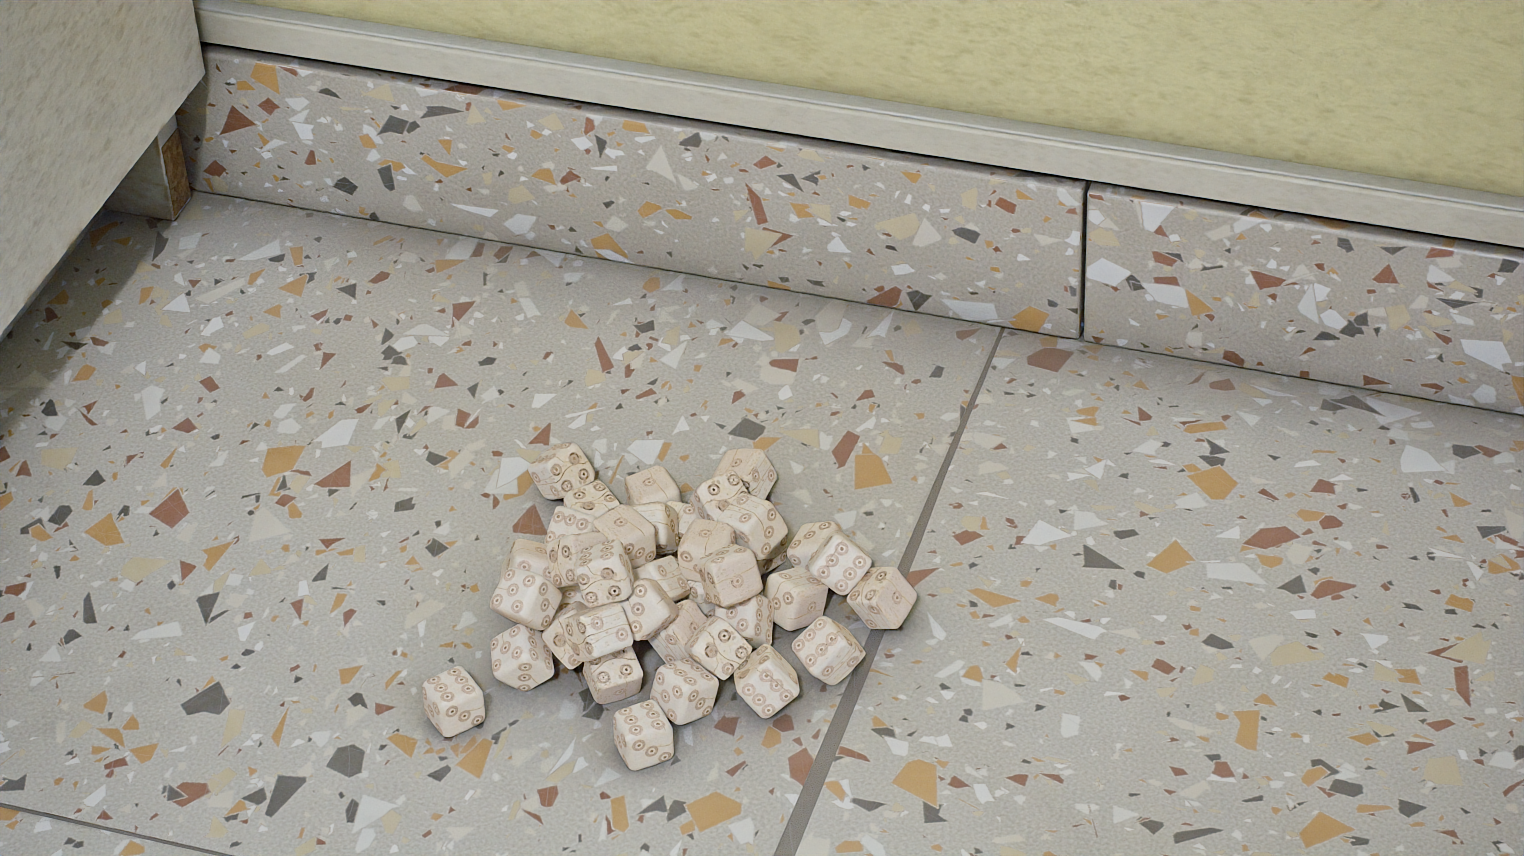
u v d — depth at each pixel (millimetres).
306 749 1089
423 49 1244
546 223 1278
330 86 1269
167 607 1144
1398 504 1158
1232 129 1164
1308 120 1151
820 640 1093
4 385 1240
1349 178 1155
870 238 1232
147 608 1144
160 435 1214
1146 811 1053
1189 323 1210
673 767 1076
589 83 1229
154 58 1232
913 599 1116
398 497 1182
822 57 1200
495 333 1251
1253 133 1162
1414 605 1119
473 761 1082
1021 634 1116
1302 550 1142
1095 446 1188
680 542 1113
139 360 1248
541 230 1281
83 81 1183
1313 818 1048
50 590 1153
